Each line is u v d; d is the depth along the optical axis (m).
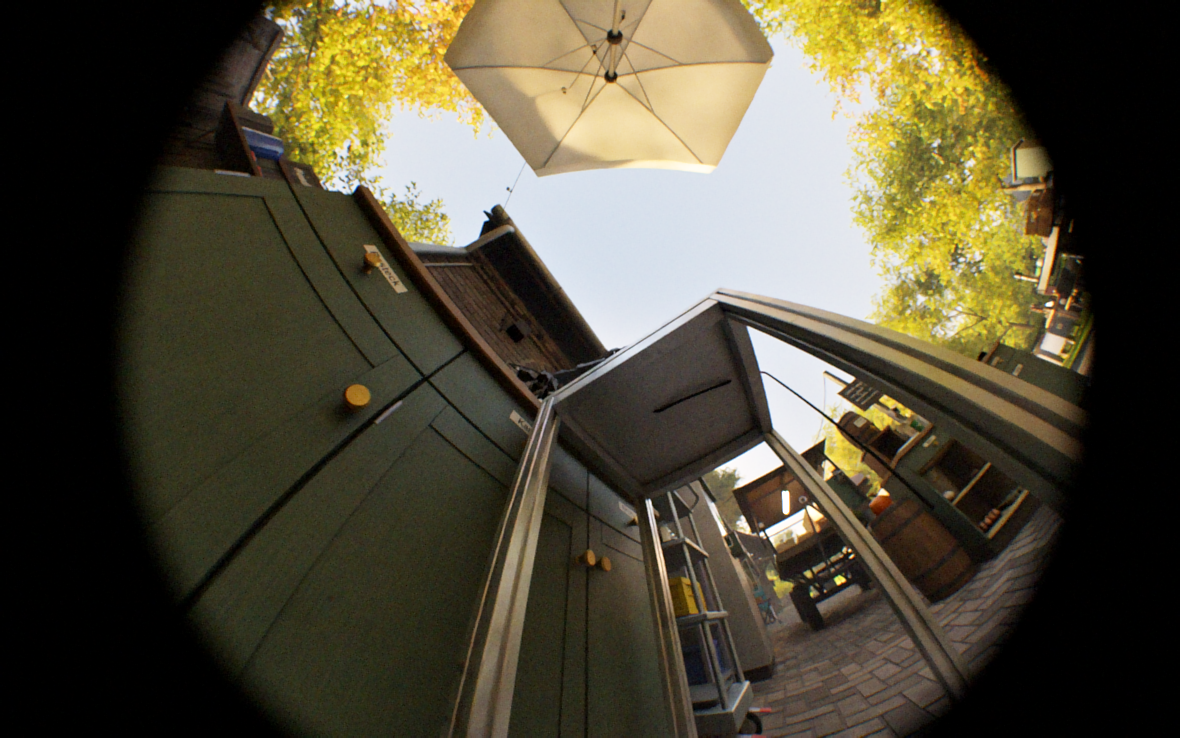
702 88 1.018
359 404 0.170
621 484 0.561
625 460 0.570
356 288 0.240
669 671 0.209
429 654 0.096
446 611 0.140
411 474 0.209
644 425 0.515
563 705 0.125
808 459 2.604
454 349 0.396
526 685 0.127
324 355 0.169
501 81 0.955
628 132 1.226
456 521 0.223
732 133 1.053
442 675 0.088
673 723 0.126
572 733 0.096
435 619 0.126
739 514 23.221
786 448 0.433
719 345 0.428
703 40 0.792
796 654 0.738
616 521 0.550
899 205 8.201
